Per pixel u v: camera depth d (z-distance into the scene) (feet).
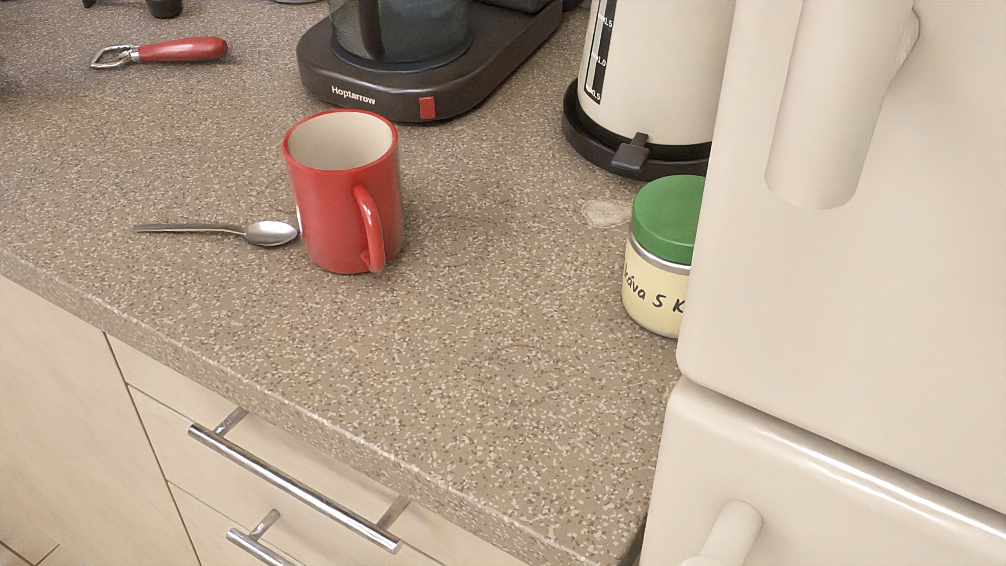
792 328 1.064
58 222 2.449
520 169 2.625
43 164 2.644
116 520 3.789
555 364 2.076
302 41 2.893
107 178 2.594
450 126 2.788
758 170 0.965
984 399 0.980
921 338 0.978
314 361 2.082
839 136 0.679
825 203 0.720
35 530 5.145
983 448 1.018
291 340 2.130
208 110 2.855
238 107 2.867
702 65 2.392
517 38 2.930
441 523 2.238
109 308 2.214
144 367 2.670
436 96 2.709
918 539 1.152
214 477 2.887
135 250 2.365
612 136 2.580
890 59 0.646
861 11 0.614
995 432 0.997
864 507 1.170
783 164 0.717
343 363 2.078
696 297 1.122
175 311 2.201
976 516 1.117
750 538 1.260
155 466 3.129
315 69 2.786
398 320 2.178
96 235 2.409
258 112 2.846
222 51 3.007
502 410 1.978
